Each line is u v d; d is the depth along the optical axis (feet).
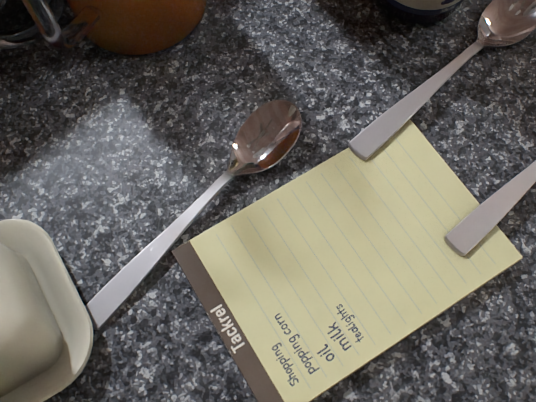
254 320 1.215
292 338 1.200
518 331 1.224
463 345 1.215
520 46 1.501
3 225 1.277
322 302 1.228
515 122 1.416
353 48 1.506
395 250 1.269
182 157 1.393
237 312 1.222
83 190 1.364
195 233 1.319
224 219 1.331
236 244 1.280
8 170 1.387
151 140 1.412
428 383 1.187
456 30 1.523
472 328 1.228
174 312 1.251
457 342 1.218
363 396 1.179
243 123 1.389
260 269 1.257
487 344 1.215
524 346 1.212
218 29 1.536
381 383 1.189
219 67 1.490
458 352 1.210
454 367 1.198
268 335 1.203
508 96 1.444
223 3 1.569
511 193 1.304
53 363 1.184
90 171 1.382
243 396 1.183
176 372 1.203
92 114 1.442
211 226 1.325
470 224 1.278
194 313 1.249
